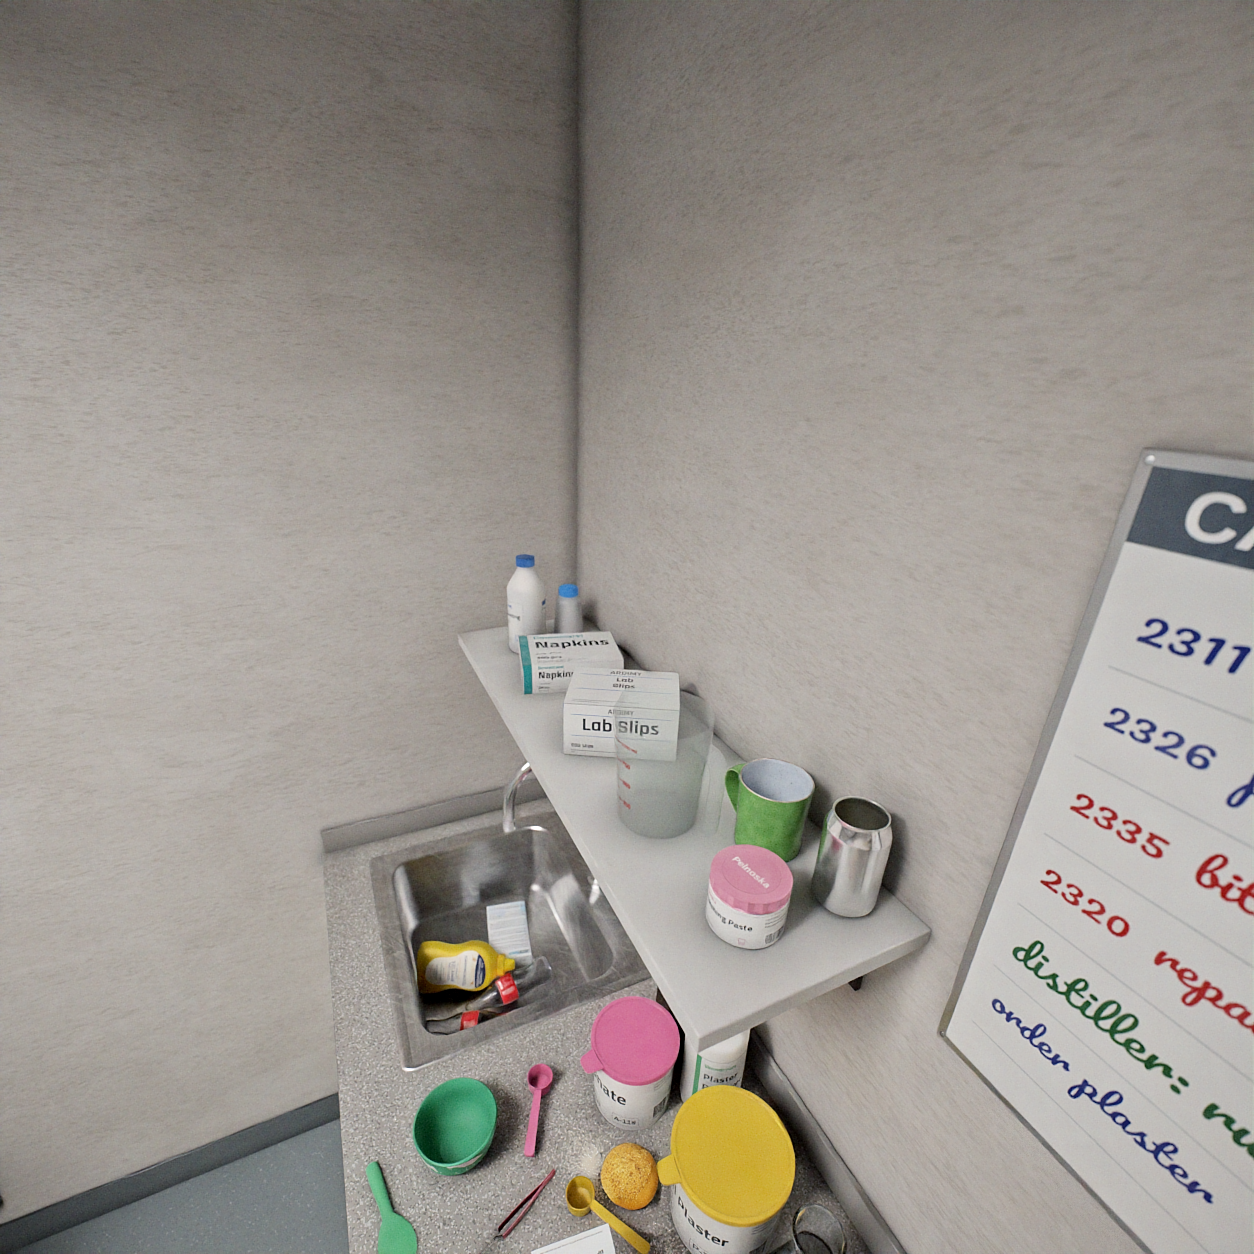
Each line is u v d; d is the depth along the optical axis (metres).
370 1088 0.965
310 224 0.995
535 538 1.348
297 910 1.446
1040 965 0.536
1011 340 0.495
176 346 0.982
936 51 0.515
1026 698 0.526
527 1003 1.283
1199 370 0.395
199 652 1.158
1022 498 0.505
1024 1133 0.587
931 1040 0.674
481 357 1.170
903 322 0.579
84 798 1.169
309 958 1.509
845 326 0.639
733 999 0.572
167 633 1.124
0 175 0.841
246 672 1.205
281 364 1.047
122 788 1.190
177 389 1.002
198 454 1.045
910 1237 0.748
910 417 0.587
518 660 1.194
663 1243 0.806
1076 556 0.475
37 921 1.216
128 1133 1.482
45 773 1.127
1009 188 0.480
